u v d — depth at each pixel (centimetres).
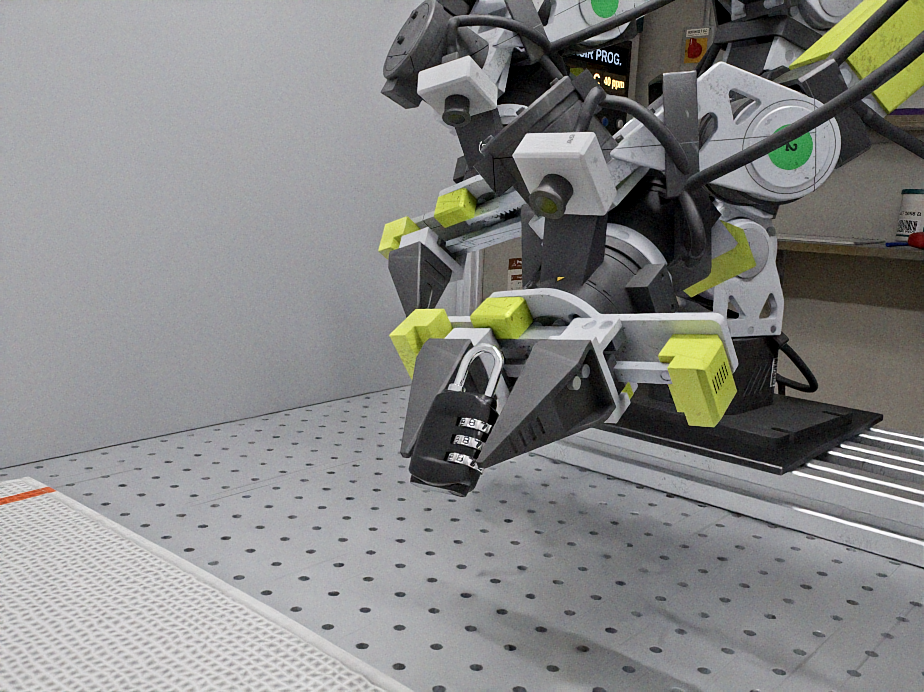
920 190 219.4
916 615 48.0
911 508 53.9
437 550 53.6
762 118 40.7
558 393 34.3
